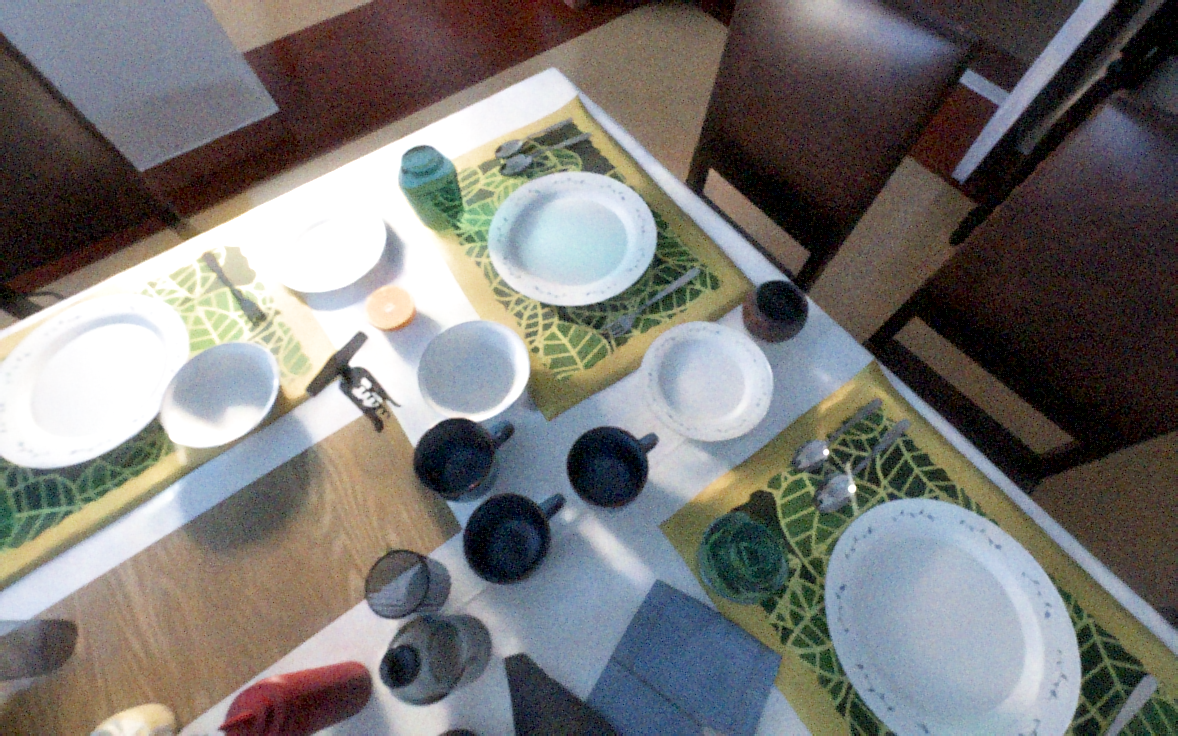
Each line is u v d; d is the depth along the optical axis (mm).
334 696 475
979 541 594
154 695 556
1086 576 590
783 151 950
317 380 532
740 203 1839
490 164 890
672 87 2117
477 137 923
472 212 844
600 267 785
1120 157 629
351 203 837
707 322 728
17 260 1026
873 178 851
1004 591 579
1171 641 562
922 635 562
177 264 808
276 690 411
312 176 1934
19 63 850
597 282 769
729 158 1072
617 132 922
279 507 642
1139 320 693
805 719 535
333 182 882
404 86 2149
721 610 581
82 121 948
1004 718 523
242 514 639
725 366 711
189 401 684
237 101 1838
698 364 713
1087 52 1585
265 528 631
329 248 813
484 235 822
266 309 768
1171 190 608
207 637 580
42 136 916
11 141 896
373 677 561
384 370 723
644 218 808
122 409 696
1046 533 611
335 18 2366
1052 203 704
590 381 707
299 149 1998
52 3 1405
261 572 609
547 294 750
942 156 1921
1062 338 779
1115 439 810
